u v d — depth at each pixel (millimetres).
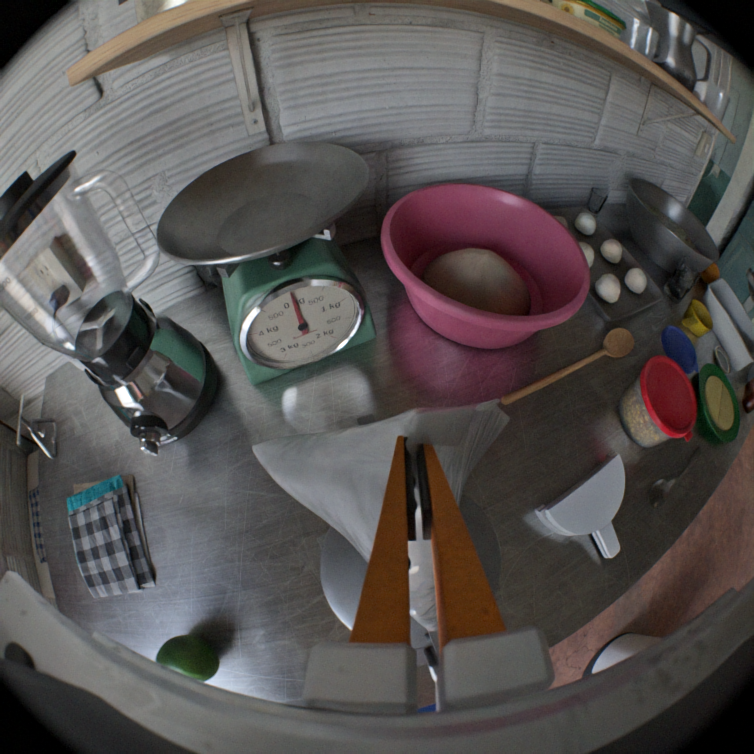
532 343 469
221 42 203
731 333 421
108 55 66
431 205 494
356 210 523
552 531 344
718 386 402
